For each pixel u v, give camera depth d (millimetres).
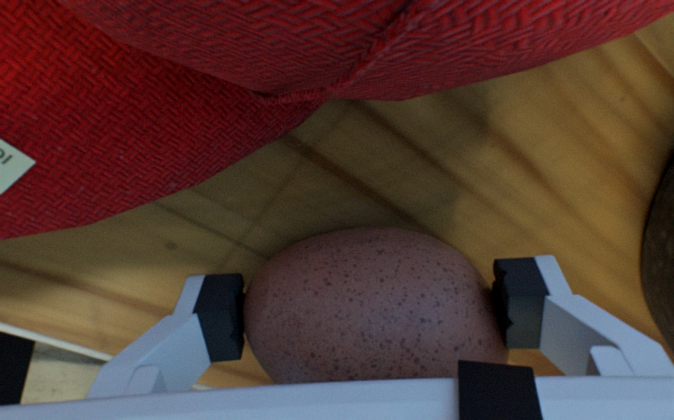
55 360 1091
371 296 143
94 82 122
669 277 208
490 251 208
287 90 92
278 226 178
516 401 105
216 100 135
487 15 63
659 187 215
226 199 169
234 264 180
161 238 169
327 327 141
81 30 116
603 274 230
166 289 178
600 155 200
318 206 179
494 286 161
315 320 142
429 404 108
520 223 206
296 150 167
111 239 165
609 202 212
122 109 128
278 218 177
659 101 196
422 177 184
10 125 122
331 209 181
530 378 110
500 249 209
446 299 147
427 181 186
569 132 192
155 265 173
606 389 108
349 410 108
